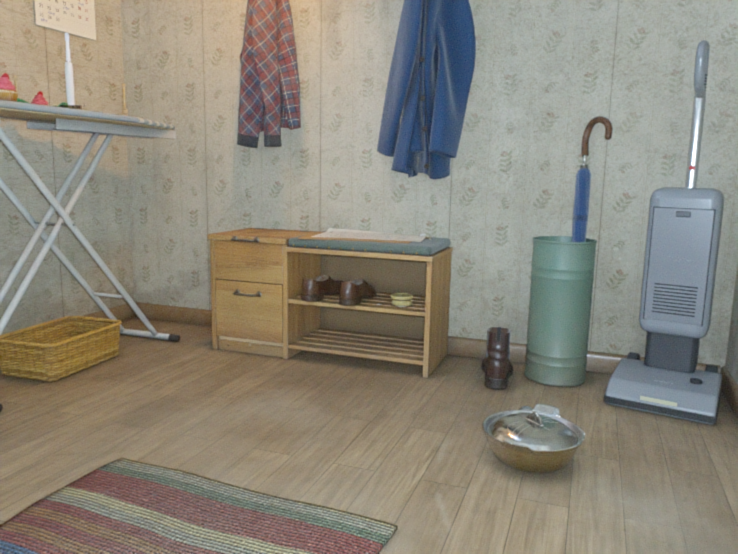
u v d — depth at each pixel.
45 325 2.419
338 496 1.338
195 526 1.206
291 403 1.862
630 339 2.179
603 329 2.204
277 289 2.258
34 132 2.306
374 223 2.430
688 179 1.961
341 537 1.174
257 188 2.578
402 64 2.113
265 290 2.275
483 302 2.333
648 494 1.374
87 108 2.534
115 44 2.652
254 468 1.455
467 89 2.186
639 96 2.053
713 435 1.695
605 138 2.033
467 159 2.272
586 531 1.226
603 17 2.052
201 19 2.545
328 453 1.540
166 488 1.339
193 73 2.595
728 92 1.967
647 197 2.091
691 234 1.862
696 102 1.918
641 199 2.098
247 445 1.575
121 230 2.770
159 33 2.620
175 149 2.682
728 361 2.045
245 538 1.170
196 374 2.104
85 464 1.457
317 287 2.221
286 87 2.366
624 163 2.099
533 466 1.421
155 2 2.604
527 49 2.146
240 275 2.301
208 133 2.615
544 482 1.418
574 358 2.043
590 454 1.564
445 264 2.242
